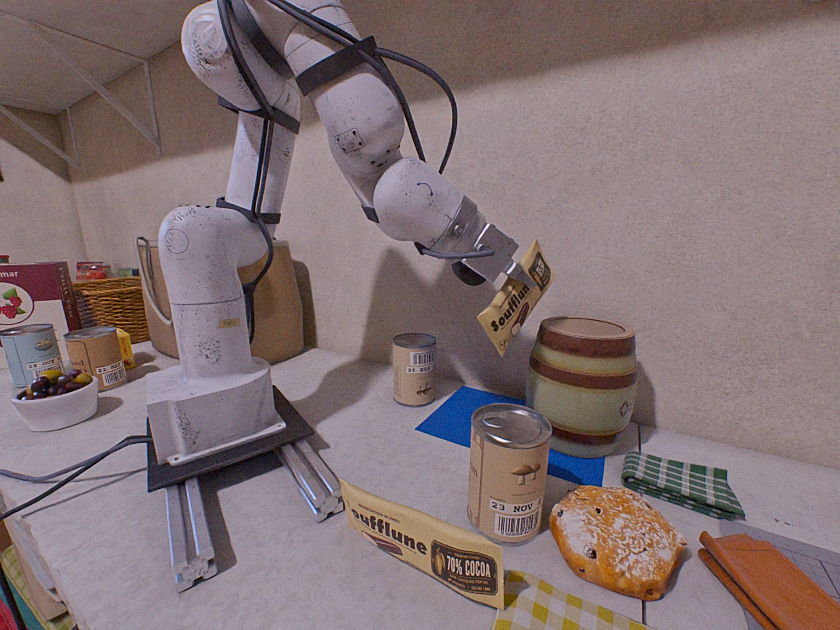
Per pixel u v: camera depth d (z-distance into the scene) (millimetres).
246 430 424
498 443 302
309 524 349
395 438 497
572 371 423
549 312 570
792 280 411
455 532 261
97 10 789
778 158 396
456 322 664
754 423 458
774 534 328
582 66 477
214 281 390
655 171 459
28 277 731
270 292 752
